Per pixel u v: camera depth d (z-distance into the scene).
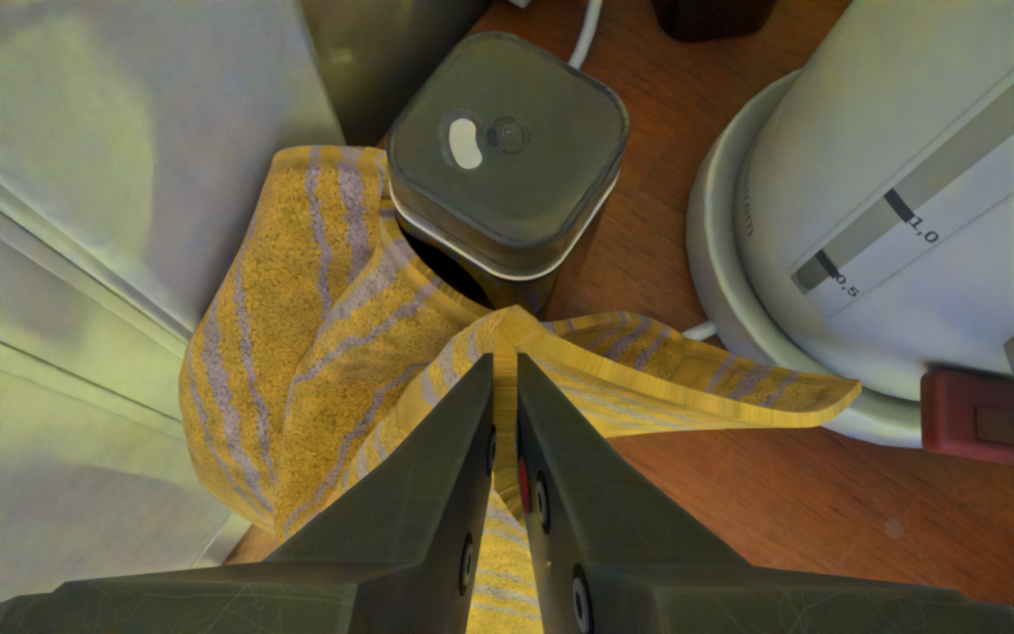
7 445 0.505
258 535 1.105
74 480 0.606
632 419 0.212
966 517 0.266
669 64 0.326
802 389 0.238
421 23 0.343
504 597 0.246
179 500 0.822
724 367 0.261
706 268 0.277
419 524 0.078
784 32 0.332
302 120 0.258
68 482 0.600
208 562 1.024
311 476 0.253
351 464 0.201
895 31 0.175
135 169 0.198
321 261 0.245
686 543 0.074
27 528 0.584
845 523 0.265
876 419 0.254
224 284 0.250
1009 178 0.156
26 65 0.152
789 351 0.265
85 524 0.663
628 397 0.178
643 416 0.206
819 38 0.332
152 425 0.660
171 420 0.688
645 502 0.081
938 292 0.194
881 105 0.182
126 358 0.567
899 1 0.174
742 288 0.273
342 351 0.236
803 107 0.223
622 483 0.085
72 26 0.157
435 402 0.159
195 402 0.268
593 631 0.071
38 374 0.485
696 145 0.313
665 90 0.322
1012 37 0.142
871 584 0.053
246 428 0.266
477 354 0.139
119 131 0.185
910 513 0.266
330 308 0.258
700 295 0.286
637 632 0.056
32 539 0.600
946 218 0.175
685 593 0.050
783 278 0.248
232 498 0.298
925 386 0.220
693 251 0.288
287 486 0.252
